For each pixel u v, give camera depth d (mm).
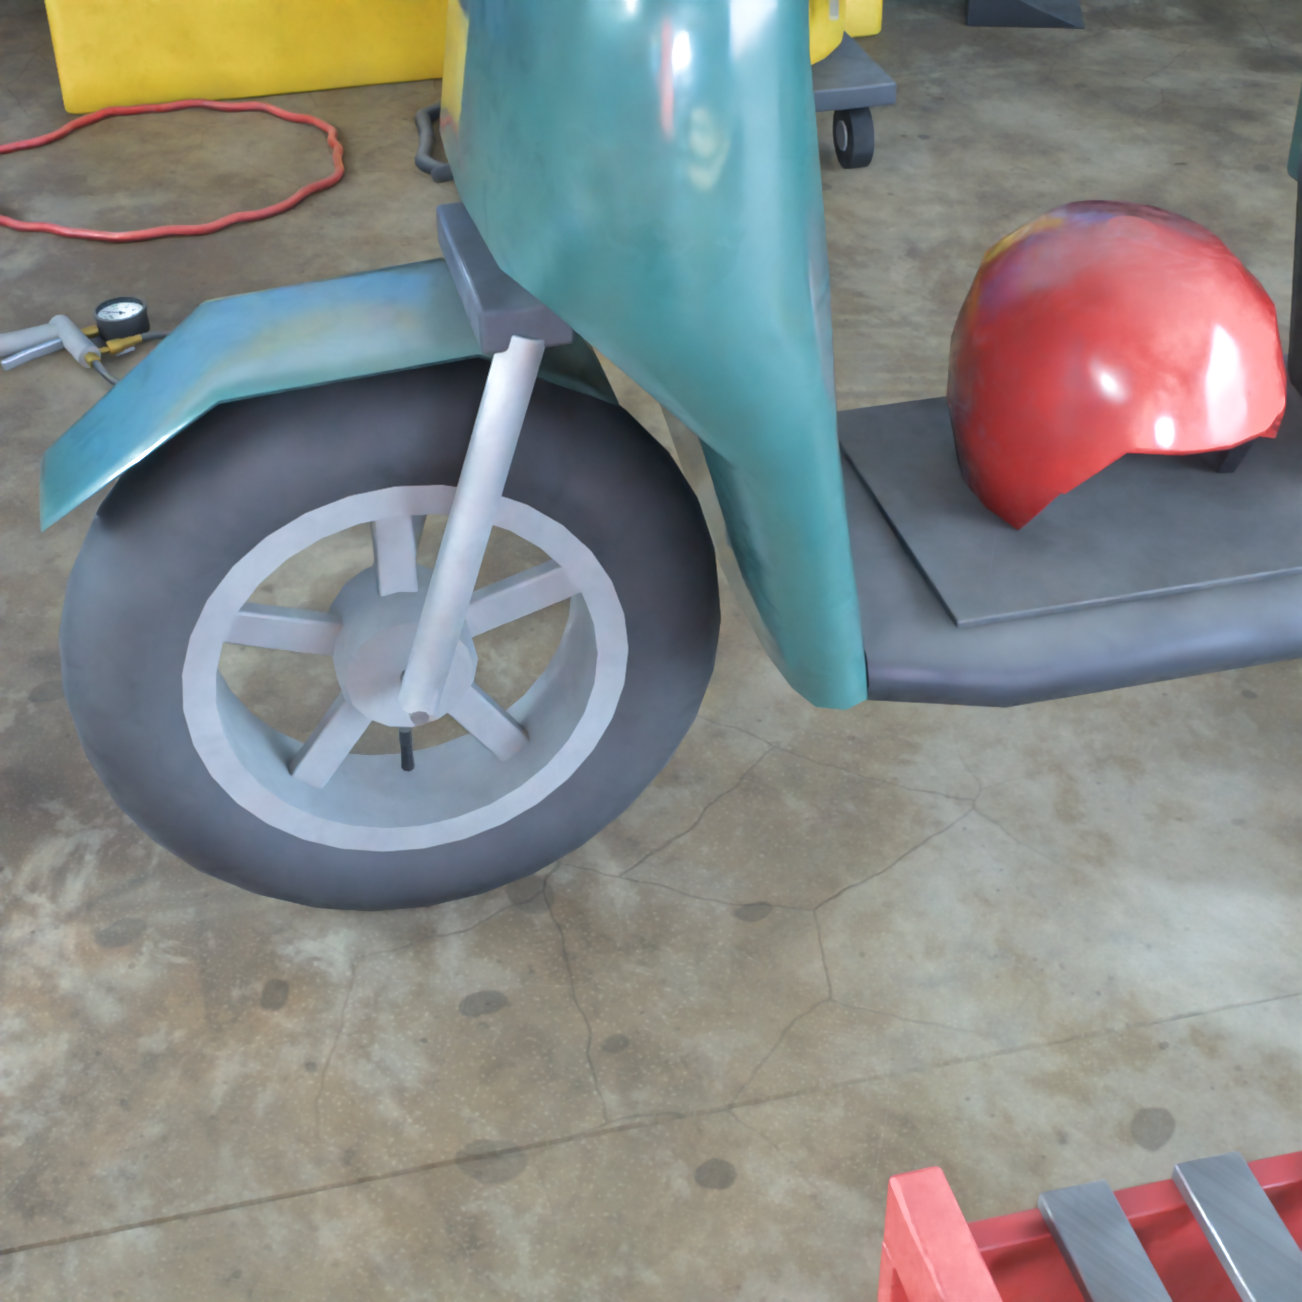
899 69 3034
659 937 1530
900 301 2400
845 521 1260
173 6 2872
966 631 1375
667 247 1087
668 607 1415
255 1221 1320
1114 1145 1361
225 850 1443
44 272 2500
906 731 1730
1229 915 1540
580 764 1489
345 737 1469
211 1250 1302
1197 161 2732
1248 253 2494
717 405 1158
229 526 1294
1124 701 1760
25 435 2169
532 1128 1380
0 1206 1333
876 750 1710
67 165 2777
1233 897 1556
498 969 1505
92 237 2567
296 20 2924
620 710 1467
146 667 1339
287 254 2532
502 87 1143
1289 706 1751
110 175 2747
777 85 1055
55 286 2467
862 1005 1469
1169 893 1561
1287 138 2793
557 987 1489
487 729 1496
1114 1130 1372
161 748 1379
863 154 2683
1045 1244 1100
